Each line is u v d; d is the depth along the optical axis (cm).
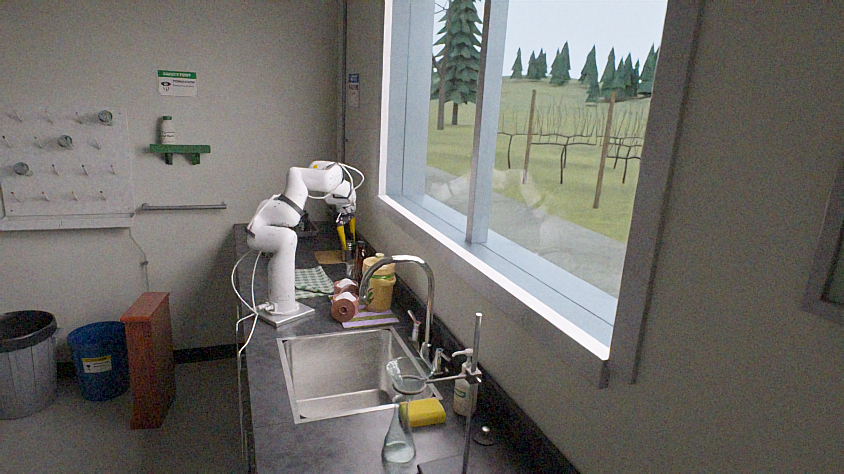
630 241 89.8
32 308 289.3
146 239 300.7
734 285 73.0
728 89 72.5
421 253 190.7
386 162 233.9
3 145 263.7
